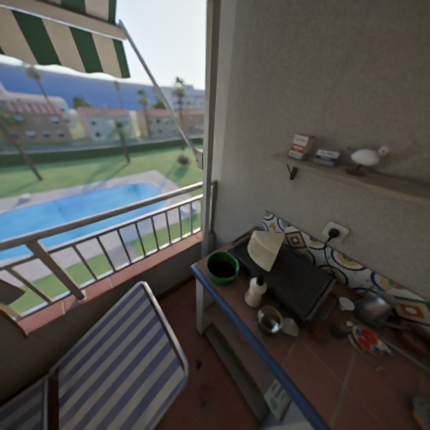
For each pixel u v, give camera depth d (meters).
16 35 0.968
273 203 0.974
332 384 0.546
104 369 0.855
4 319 0.830
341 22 0.558
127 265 1.168
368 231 0.677
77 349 0.953
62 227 0.796
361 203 0.661
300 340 0.625
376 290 0.729
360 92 0.568
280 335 0.633
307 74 0.653
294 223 0.914
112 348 0.893
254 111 0.863
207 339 1.344
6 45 0.964
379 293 0.679
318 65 0.623
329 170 0.597
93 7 1.036
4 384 0.996
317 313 0.639
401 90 0.513
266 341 0.615
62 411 0.826
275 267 0.787
